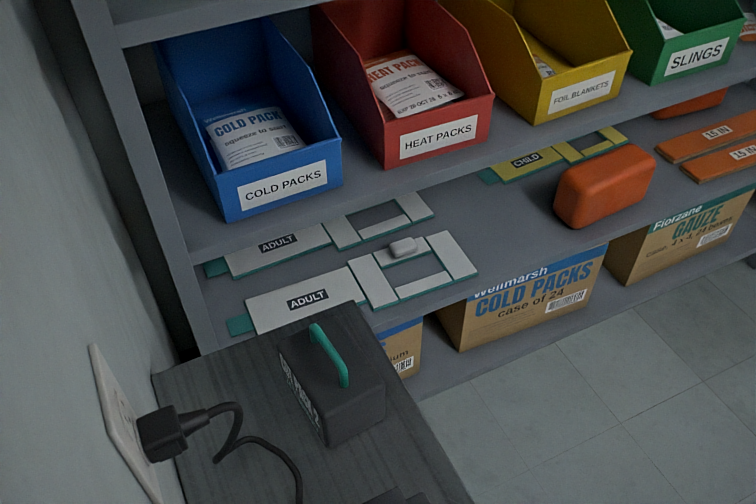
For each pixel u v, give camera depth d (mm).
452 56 1216
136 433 438
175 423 445
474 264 1502
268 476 660
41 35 996
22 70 595
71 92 1216
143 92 1279
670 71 1311
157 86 1284
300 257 1522
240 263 1495
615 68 1233
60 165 623
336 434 662
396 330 1553
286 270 1494
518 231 1575
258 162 1002
